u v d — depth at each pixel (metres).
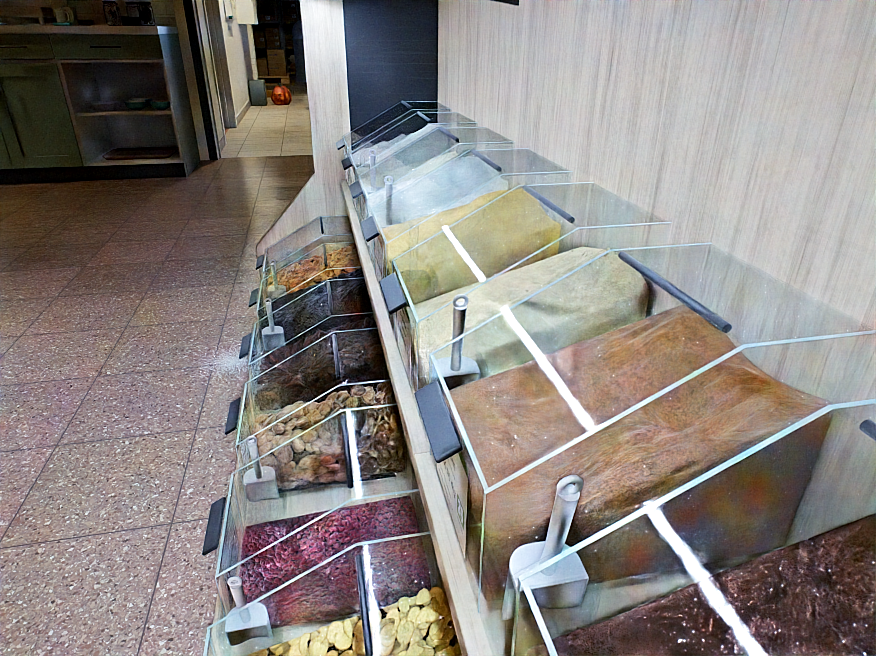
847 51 0.439
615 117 0.780
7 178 3.669
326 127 1.796
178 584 1.029
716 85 0.583
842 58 0.444
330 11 1.660
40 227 2.877
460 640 0.472
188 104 4.112
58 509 1.188
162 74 4.052
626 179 0.767
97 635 0.942
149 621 0.964
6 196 3.405
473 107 1.442
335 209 1.915
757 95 0.531
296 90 9.524
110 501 1.209
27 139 3.553
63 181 3.743
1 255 2.518
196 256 2.520
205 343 1.821
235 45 6.473
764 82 0.522
